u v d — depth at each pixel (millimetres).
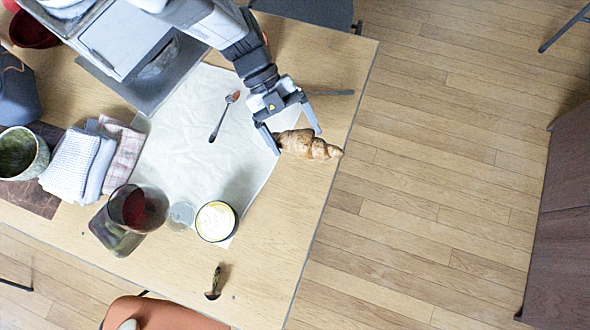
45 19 528
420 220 1333
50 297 1360
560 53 1493
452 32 1567
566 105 1421
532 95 1446
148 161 715
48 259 1408
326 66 748
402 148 1424
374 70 1541
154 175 705
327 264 1314
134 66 677
